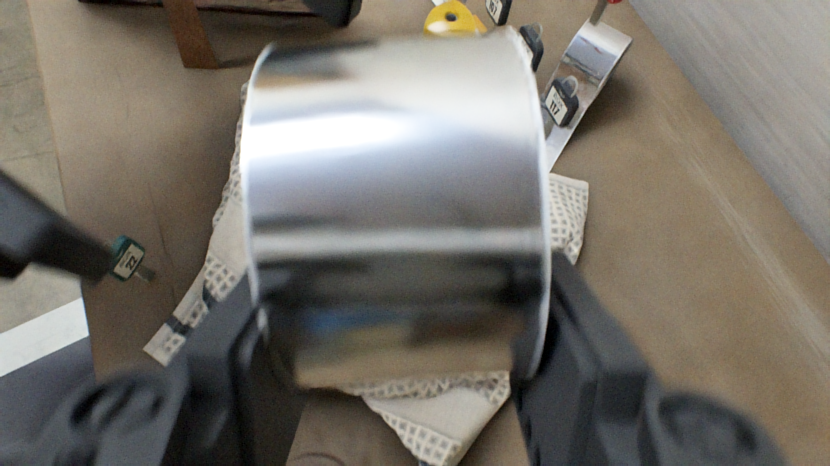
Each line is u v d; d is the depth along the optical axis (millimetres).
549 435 74
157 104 433
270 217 63
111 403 55
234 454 64
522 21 485
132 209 396
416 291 65
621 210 412
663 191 420
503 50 71
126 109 430
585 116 446
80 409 55
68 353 977
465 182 62
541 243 63
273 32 468
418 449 316
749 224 411
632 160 430
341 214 62
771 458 50
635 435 60
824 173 404
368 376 76
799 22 382
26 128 1449
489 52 71
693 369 365
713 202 417
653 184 422
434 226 62
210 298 330
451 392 337
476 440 341
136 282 374
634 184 421
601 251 397
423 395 329
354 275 64
